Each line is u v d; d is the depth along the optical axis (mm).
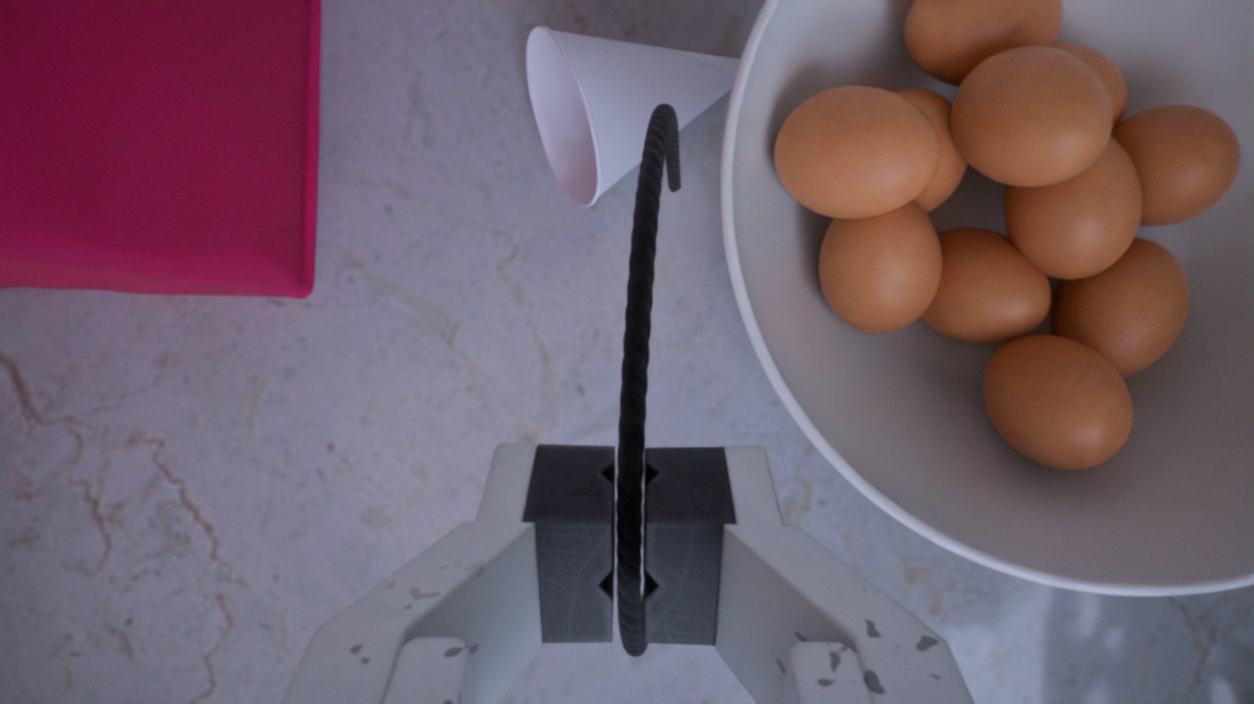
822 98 265
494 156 367
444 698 63
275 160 335
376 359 373
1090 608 347
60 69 218
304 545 378
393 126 371
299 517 378
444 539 82
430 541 372
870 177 255
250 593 381
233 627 382
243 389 379
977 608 351
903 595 354
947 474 292
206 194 291
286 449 378
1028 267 294
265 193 330
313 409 376
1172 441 299
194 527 383
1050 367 278
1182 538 263
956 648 352
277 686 380
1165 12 306
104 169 239
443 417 371
